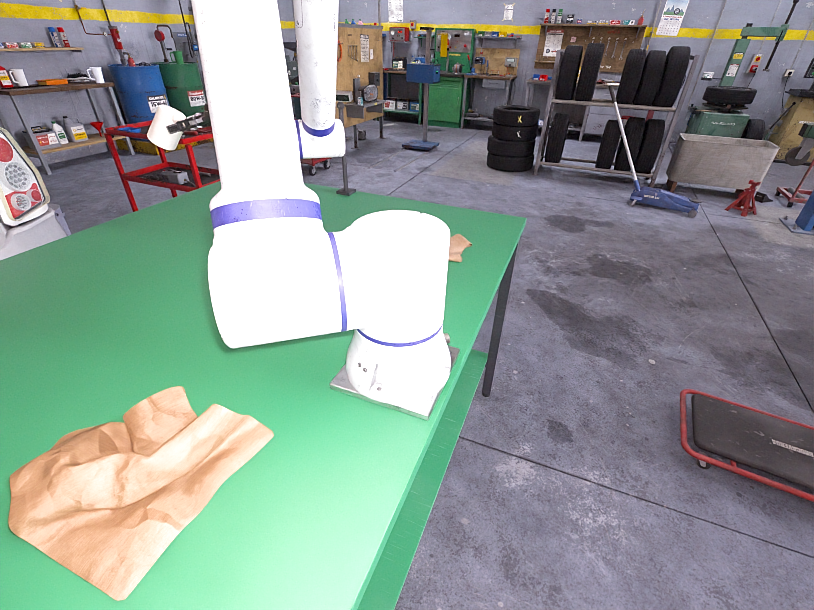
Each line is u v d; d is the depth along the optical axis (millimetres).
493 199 4321
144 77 5229
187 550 509
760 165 4214
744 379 2086
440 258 602
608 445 1727
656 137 4439
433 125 7774
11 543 512
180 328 887
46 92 4468
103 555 490
